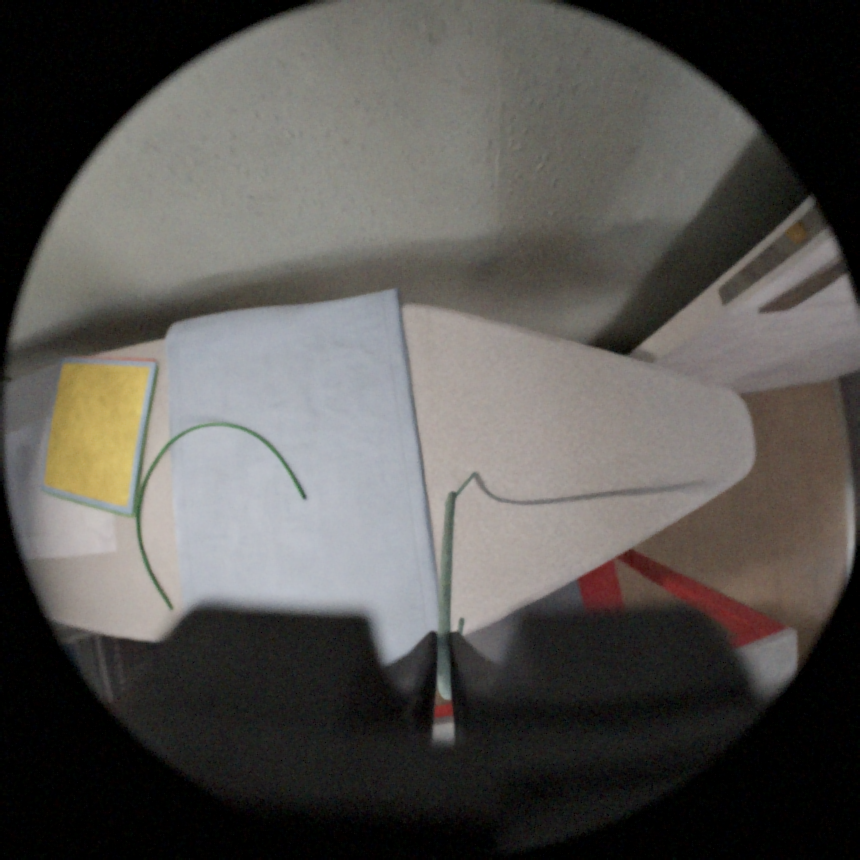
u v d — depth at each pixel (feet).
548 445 1.255
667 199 1.280
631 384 1.248
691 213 1.361
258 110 0.823
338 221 1.297
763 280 1.057
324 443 1.340
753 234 1.493
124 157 0.852
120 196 0.991
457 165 1.091
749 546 3.677
